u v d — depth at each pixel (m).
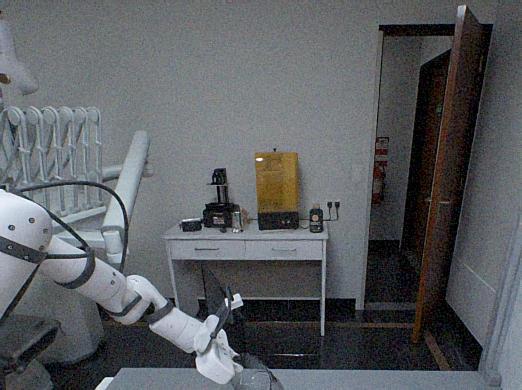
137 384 1.151
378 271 4.051
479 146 2.539
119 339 2.762
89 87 2.522
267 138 2.640
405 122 4.206
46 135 2.655
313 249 2.515
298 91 2.513
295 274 3.026
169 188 2.799
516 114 2.080
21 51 2.440
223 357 0.844
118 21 2.363
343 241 2.952
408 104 4.129
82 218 1.488
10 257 0.453
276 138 2.639
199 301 3.189
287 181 2.547
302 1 2.304
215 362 0.794
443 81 3.584
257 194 2.807
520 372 1.028
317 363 2.476
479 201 2.535
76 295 2.371
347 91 2.508
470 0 2.289
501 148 2.243
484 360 1.160
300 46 2.404
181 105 2.560
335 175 2.740
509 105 2.155
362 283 3.095
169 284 3.135
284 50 2.415
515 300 1.055
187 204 2.848
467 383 1.152
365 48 2.403
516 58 2.083
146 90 2.525
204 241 2.504
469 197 2.697
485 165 2.450
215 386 1.141
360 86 2.495
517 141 2.068
